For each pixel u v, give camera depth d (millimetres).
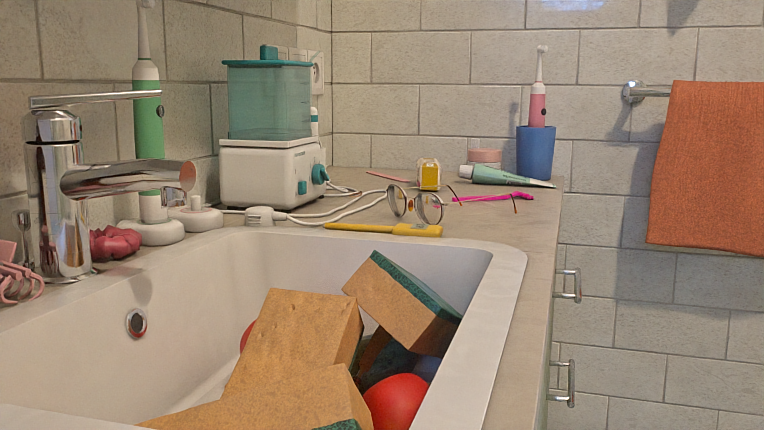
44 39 629
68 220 553
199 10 882
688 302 1261
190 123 878
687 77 1191
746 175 1102
